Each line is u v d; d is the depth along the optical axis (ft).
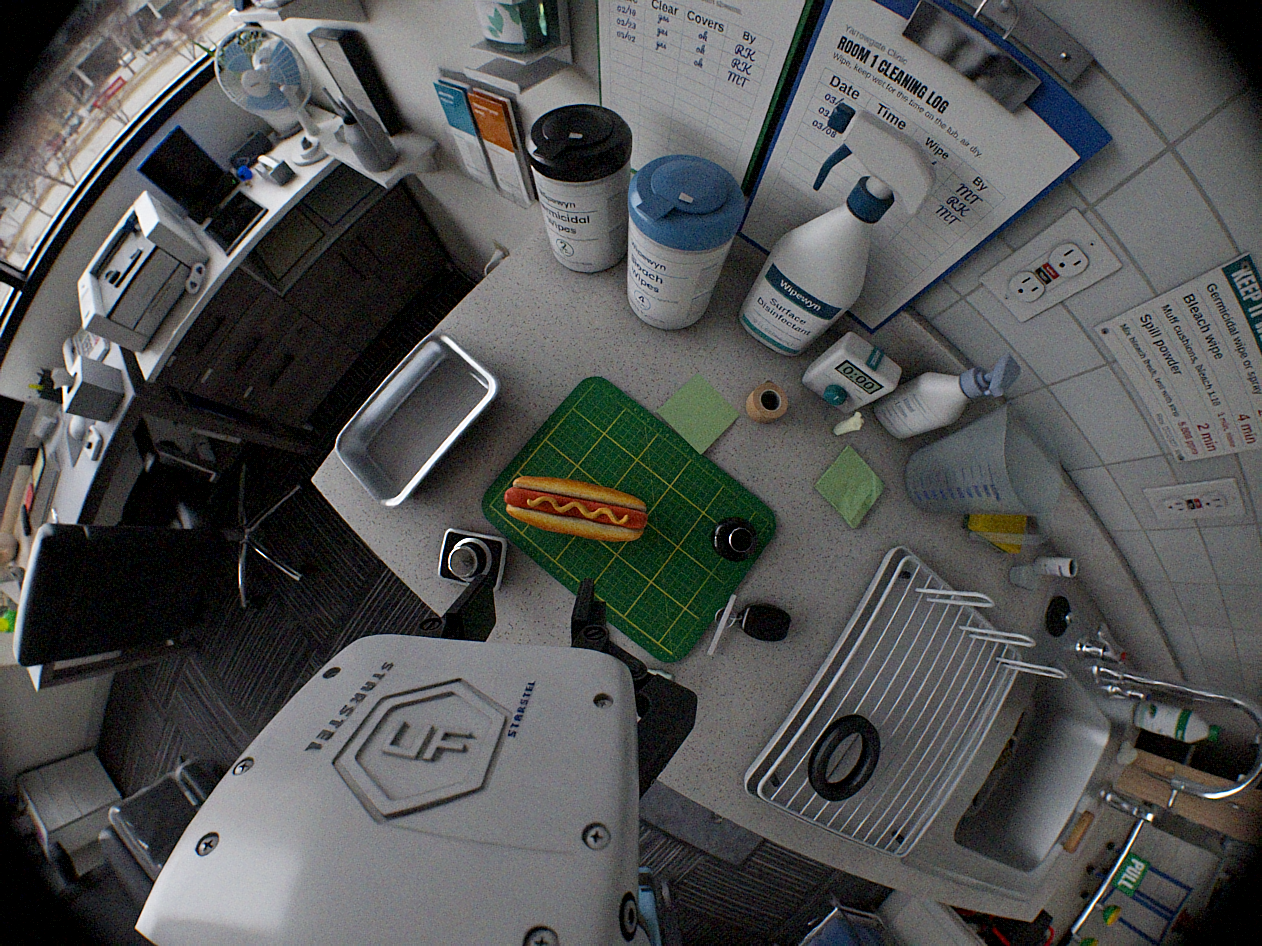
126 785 2.513
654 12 0.728
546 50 0.964
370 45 1.400
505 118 1.525
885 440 1.420
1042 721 1.728
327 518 3.955
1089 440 0.944
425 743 0.210
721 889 3.433
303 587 3.772
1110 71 0.256
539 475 1.288
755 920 3.332
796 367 1.445
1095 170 0.434
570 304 1.425
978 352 1.101
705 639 1.238
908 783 1.155
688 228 0.891
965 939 2.078
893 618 1.192
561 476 1.292
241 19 0.815
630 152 0.996
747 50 0.719
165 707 3.094
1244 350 0.322
